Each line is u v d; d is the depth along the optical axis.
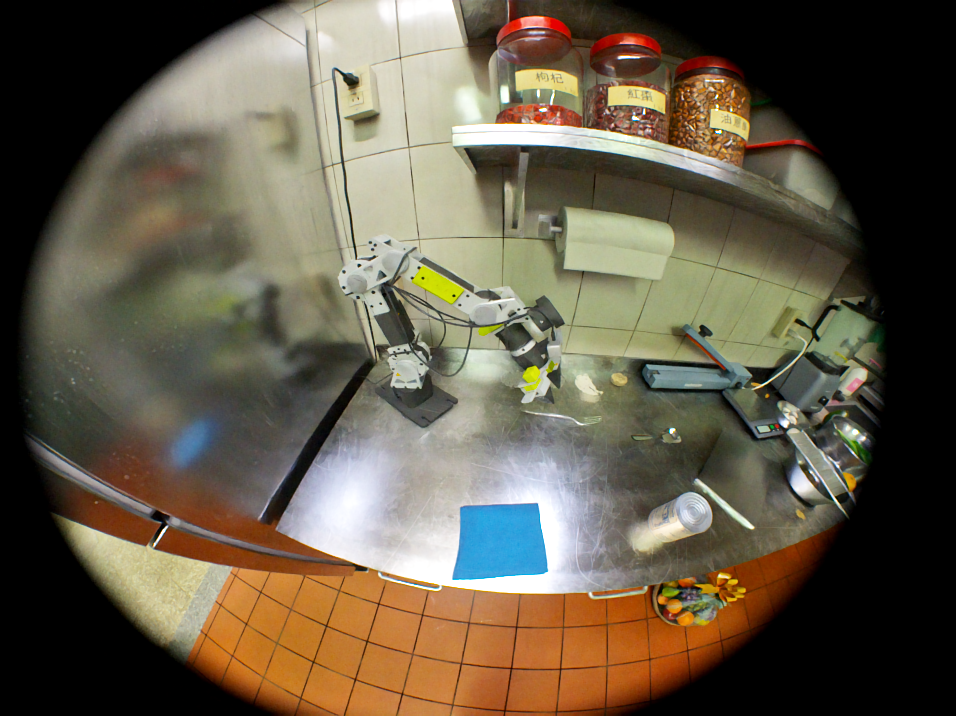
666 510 0.268
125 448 0.132
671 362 0.610
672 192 0.328
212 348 0.268
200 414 0.246
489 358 0.736
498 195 0.437
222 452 0.276
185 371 0.225
